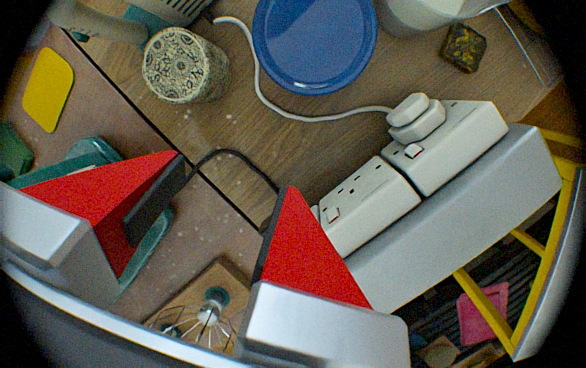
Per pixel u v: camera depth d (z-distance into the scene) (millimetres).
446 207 192
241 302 417
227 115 347
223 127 353
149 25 306
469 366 1067
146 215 64
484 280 935
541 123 1153
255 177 371
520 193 183
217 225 401
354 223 220
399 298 220
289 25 225
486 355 1034
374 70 315
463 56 283
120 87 347
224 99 341
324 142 348
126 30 270
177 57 254
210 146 363
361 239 224
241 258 416
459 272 686
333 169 358
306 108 336
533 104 305
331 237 226
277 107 333
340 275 53
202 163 365
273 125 346
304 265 53
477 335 1014
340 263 56
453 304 980
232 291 411
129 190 58
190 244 416
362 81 320
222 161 368
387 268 212
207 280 409
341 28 222
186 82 261
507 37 284
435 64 305
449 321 1008
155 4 225
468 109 198
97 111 360
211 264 415
